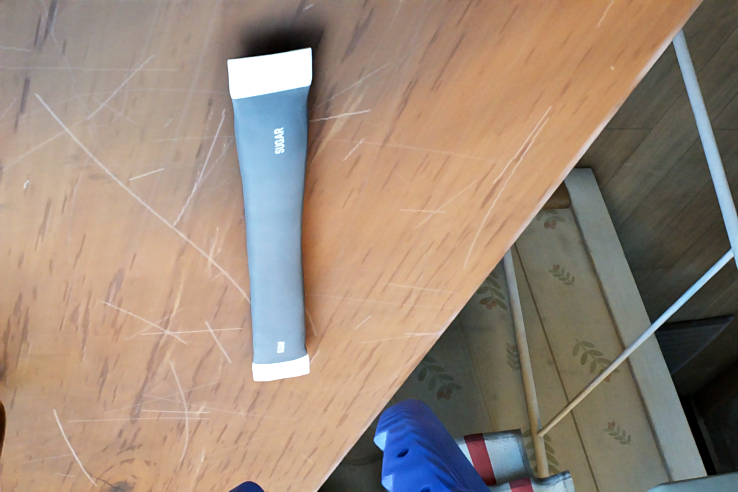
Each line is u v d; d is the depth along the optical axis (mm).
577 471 1746
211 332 260
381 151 215
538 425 1671
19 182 196
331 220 231
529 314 1863
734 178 2210
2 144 187
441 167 224
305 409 310
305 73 182
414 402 173
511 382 1788
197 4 170
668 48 1794
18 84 176
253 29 178
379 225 237
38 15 164
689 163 2119
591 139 229
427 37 190
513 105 212
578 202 1996
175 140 197
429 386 1740
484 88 206
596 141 1978
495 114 213
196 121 194
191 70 183
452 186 231
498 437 1186
